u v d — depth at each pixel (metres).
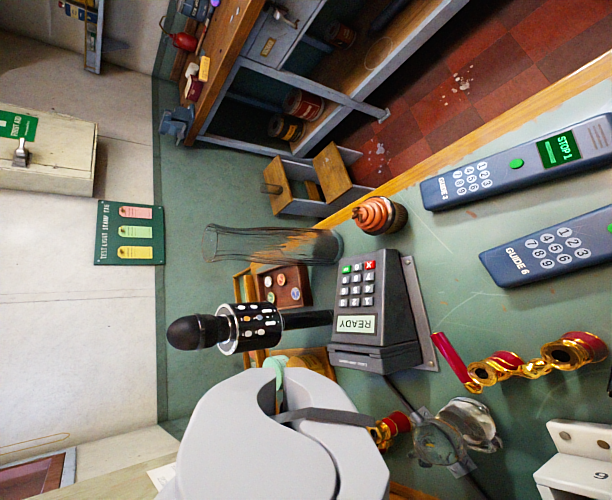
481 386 0.276
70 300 1.041
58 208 1.156
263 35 1.103
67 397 0.924
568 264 0.245
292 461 0.093
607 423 0.236
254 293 0.738
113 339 1.052
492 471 0.298
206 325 0.373
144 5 1.371
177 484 0.084
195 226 1.417
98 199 1.248
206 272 1.339
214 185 1.585
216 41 1.210
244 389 0.141
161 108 1.646
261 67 1.227
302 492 0.081
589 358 0.223
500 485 0.292
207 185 1.562
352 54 1.540
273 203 1.658
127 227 1.233
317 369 0.491
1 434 0.824
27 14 1.342
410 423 0.368
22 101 1.278
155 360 1.086
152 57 1.617
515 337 0.290
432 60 1.417
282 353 0.605
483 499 0.296
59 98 1.370
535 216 0.283
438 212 0.362
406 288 0.387
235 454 0.095
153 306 1.165
